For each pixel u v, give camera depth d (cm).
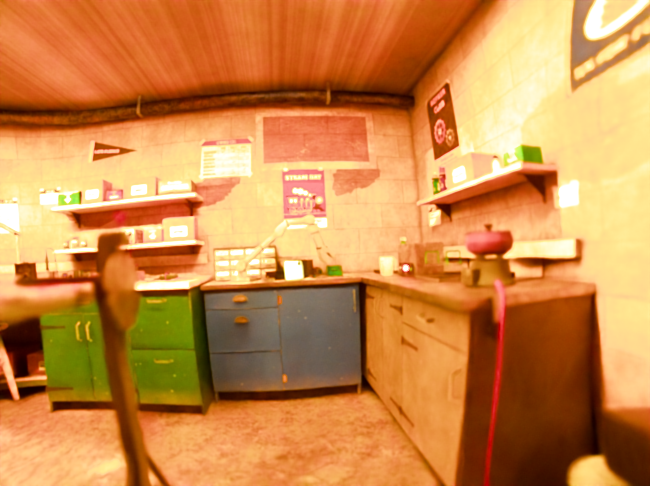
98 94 230.8
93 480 129.7
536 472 106.7
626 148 94.9
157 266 265.8
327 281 231.4
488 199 181.2
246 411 215.1
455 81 197.0
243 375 229.0
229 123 270.2
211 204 269.9
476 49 166.9
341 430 184.7
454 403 109.1
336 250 280.9
